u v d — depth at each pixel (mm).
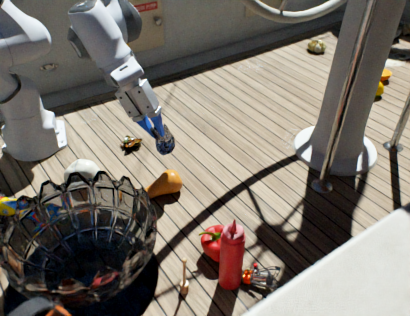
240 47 1983
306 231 1076
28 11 1410
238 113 1521
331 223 1101
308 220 1108
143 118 1039
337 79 1157
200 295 921
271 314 418
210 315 884
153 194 1139
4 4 1062
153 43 1745
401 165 1303
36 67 1518
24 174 1225
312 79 1742
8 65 1103
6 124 1222
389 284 451
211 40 1937
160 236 1049
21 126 1208
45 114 1264
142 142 1363
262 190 1195
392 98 1627
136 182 1208
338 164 1264
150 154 1314
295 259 1005
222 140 1384
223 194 1177
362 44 931
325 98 1228
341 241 1054
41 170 1239
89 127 1422
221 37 1965
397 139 1345
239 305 904
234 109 1542
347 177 1251
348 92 1007
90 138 1372
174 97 1599
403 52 1959
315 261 1003
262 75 1762
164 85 1671
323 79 1744
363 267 466
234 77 1743
